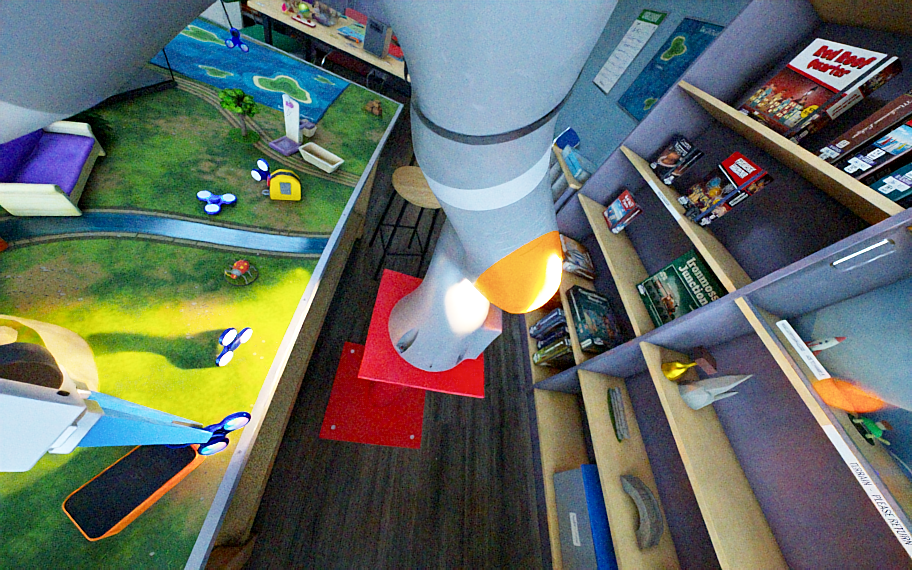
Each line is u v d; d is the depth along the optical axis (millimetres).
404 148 2731
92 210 436
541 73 110
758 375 904
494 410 1536
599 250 1849
